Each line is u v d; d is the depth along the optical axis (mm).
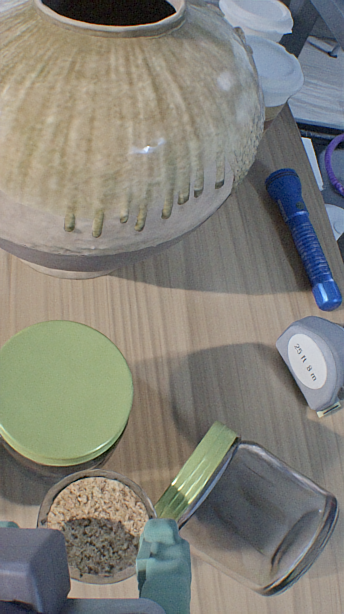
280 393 446
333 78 2016
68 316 434
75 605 128
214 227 512
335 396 413
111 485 285
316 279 488
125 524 276
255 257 506
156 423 409
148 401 416
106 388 303
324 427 440
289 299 493
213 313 467
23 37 260
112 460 387
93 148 264
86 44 260
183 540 228
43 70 256
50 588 117
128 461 390
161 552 211
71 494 278
